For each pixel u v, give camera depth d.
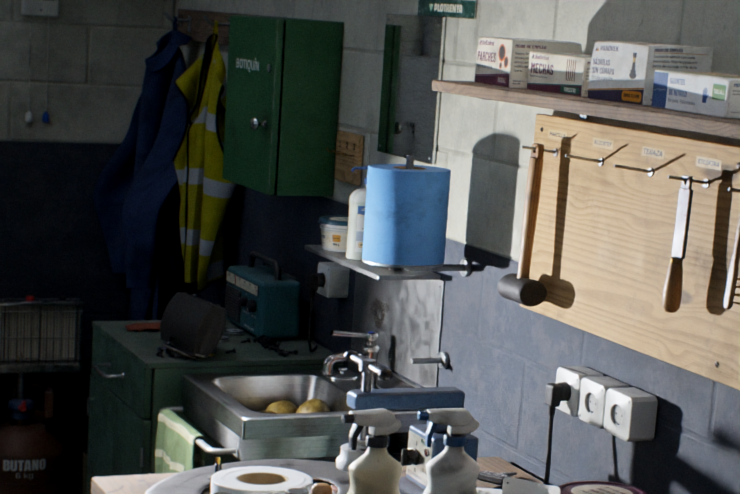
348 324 4.107
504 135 3.355
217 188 4.742
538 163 3.085
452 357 3.588
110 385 4.240
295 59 4.064
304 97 4.093
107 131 5.363
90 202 5.392
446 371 3.617
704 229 2.683
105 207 5.302
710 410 2.730
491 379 3.427
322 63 4.091
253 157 4.203
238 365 4.024
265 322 4.249
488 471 3.188
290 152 4.110
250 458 3.555
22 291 5.372
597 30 3.023
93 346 4.389
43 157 5.305
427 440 2.728
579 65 2.728
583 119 3.076
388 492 2.713
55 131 5.302
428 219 3.376
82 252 5.416
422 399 3.013
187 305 4.023
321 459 3.619
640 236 2.854
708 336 2.680
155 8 5.336
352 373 3.999
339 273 4.084
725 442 2.694
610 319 2.948
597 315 2.987
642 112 2.444
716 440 2.716
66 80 5.281
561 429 3.172
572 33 3.104
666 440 2.849
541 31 3.209
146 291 5.271
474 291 3.488
